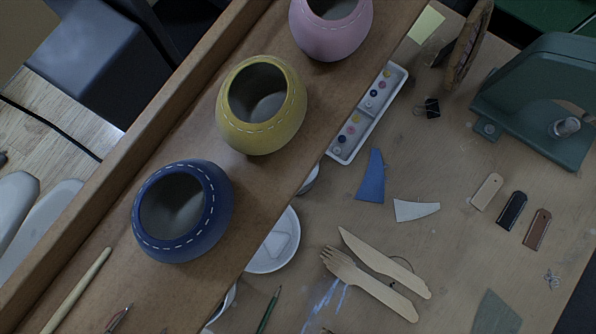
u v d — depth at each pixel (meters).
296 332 0.598
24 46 0.151
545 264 0.625
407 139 0.662
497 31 1.592
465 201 0.643
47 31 0.155
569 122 0.620
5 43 0.143
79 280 0.321
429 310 0.608
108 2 0.443
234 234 0.330
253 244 0.329
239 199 0.336
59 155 0.585
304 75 0.360
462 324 0.605
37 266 0.290
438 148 0.660
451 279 0.618
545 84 0.543
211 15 0.585
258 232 0.331
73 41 0.405
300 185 0.342
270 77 0.347
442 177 0.650
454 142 0.662
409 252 0.625
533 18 1.344
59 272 0.324
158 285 0.321
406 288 0.614
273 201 0.336
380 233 0.630
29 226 0.540
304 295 0.609
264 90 0.351
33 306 0.317
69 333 0.313
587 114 0.575
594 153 0.663
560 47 0.501
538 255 0.628
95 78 0.400
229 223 0.332
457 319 0.606
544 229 0.633
